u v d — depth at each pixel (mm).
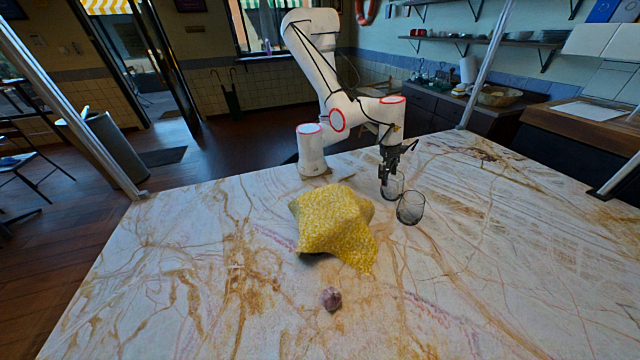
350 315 500
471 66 1749
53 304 1319
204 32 3197
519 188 841
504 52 1589
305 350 449
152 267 622
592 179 982
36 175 2596
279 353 446
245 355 445
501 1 1532
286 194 870
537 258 596
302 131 857
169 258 645
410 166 1000
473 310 497
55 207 2085
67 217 1962
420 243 653
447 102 1685
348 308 512
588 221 693
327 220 595
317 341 461
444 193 836
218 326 491
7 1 2435
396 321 486
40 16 2589
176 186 2291
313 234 555
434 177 923
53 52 2803
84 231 1812
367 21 3122
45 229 1847
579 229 669
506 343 443
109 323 504
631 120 946
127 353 455
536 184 857
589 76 1203
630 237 637
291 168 1027
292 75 3965
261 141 3111
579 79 1245
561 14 1254
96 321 508
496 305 503
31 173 2641
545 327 462
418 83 1990
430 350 440
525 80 1502
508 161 1001
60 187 2364
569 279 544
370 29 3224
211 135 3364
